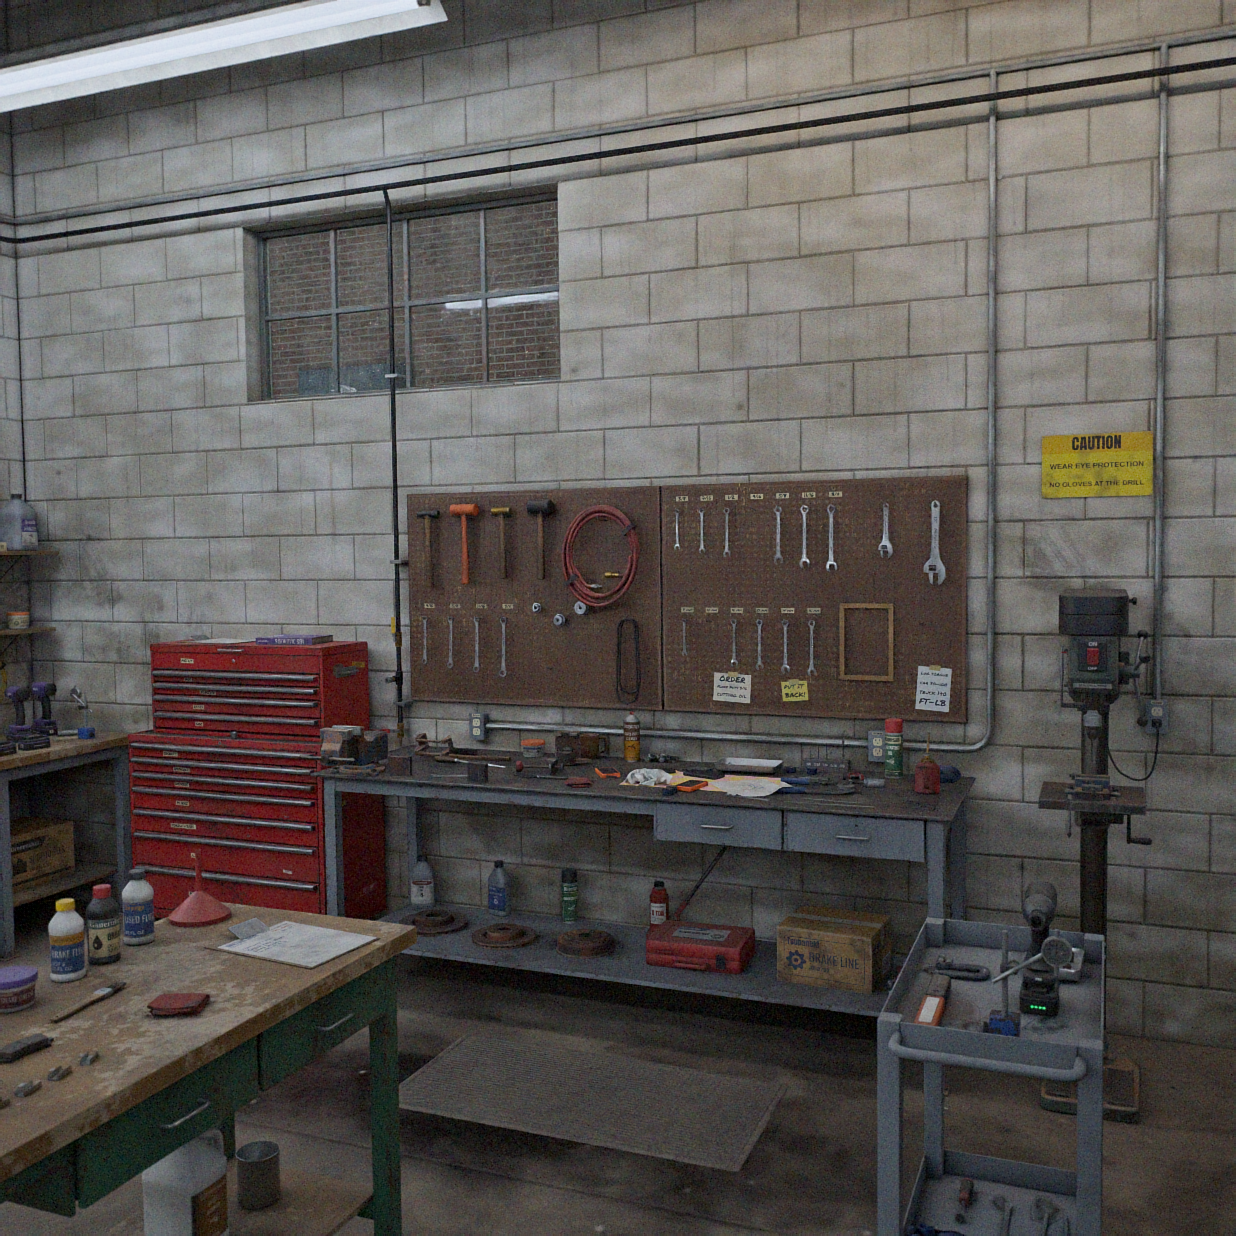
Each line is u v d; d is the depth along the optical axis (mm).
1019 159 4266
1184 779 4174
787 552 4636
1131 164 4131
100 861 6092
